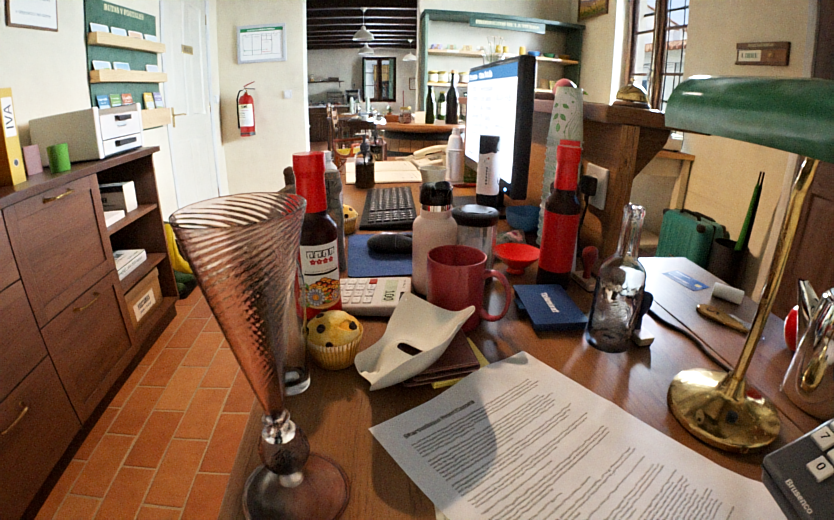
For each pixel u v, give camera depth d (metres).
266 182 3.949
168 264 1.924
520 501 0.309
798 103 0.211
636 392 0.435
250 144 3.780
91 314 1.242
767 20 1.522
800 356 0.386
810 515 0.179
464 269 0.519
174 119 2.665
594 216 0.849
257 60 3.454
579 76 3.578
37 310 0.953
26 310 0.905
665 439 0.363
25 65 1.183
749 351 0.355
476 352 0.498
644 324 0.576
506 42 3.676
